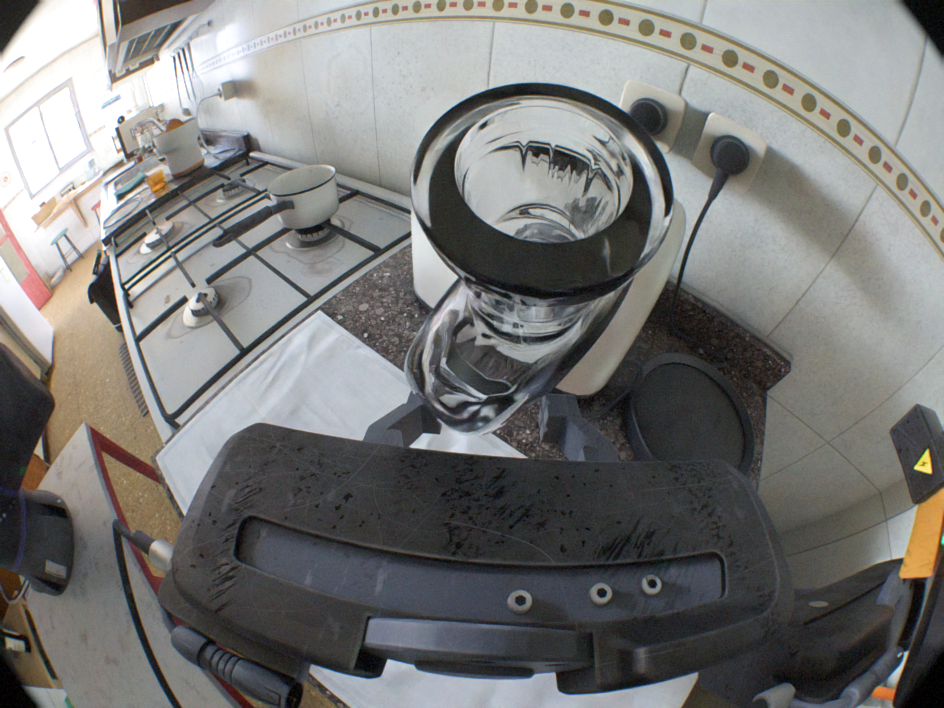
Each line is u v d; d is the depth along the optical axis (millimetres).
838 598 63
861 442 280
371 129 535
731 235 308
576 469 100
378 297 411
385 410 317
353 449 103
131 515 835
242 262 517
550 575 73
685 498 87
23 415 155
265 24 435
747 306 344
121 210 634
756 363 353
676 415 315
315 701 604
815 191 201
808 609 67
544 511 87
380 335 374
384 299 409
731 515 79
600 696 163
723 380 343
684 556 71
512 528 82
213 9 438
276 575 66
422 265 346
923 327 142
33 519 146
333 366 343
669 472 97
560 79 308
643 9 190
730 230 305
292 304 457
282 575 66
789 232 251
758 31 132
